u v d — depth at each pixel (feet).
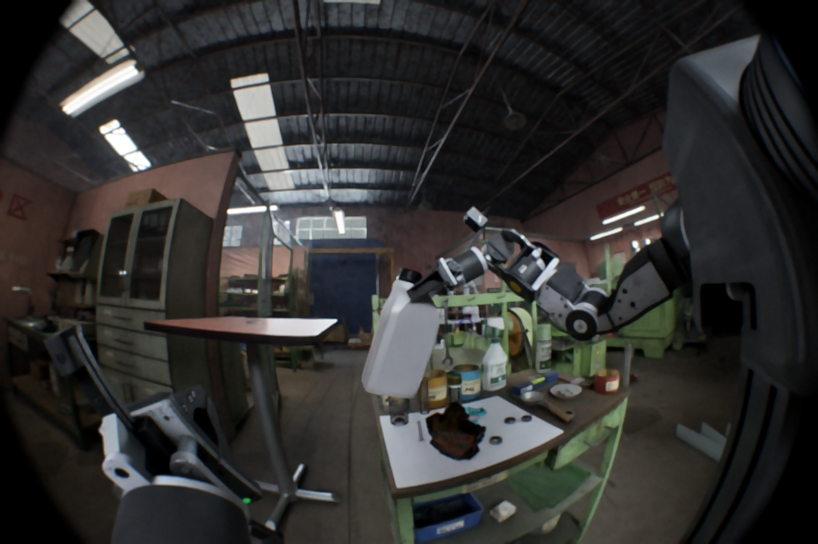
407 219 29.468
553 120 15.887
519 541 1.147
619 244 16.884
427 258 29.219
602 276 7.228
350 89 13.288
